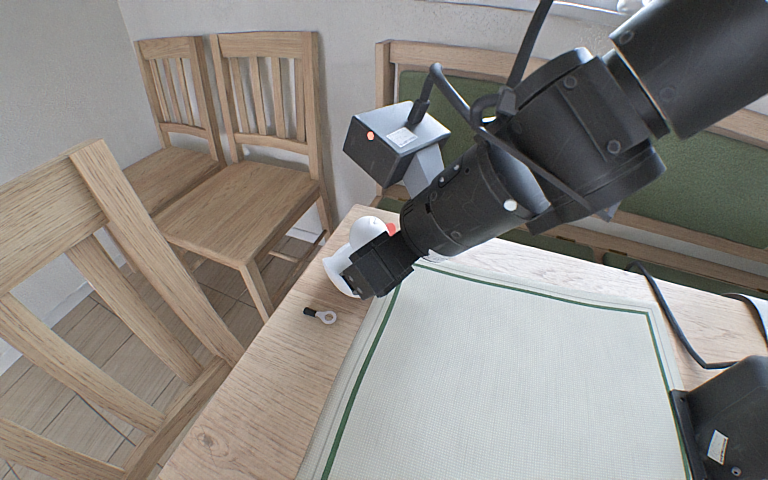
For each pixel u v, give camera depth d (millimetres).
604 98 110
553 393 240
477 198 168
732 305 301
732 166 573
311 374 254
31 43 748
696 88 85
